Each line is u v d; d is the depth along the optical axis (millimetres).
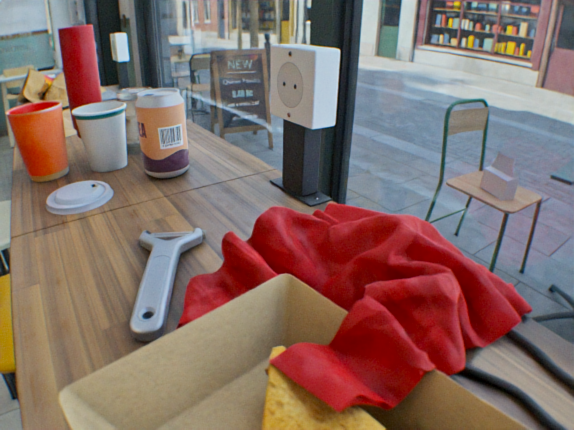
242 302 241
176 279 326
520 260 1992
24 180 517
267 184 504
